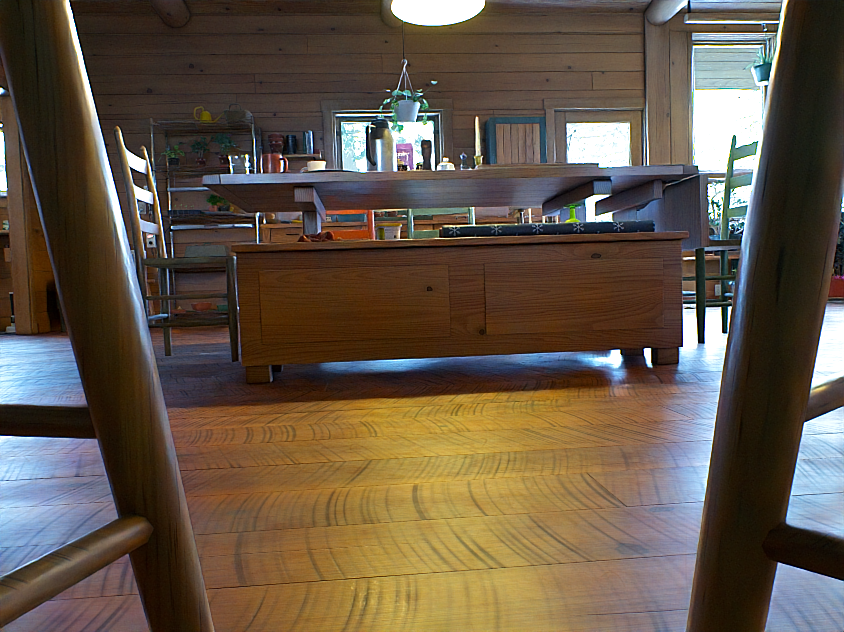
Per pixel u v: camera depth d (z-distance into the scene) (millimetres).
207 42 6228
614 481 964
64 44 293
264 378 2116
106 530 293
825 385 321
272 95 6303
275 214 6356
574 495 909
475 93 6470
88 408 326
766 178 271
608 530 777
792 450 270
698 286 2876
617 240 2160
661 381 1874
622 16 6561
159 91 6211
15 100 291
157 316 2976
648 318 2203
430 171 2556
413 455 1153
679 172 2643
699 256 2866
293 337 2104
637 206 3063
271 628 579
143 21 6170
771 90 276
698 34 6641
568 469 1035
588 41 6544
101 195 302
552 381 1946
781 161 266
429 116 6529
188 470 1108
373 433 1337
